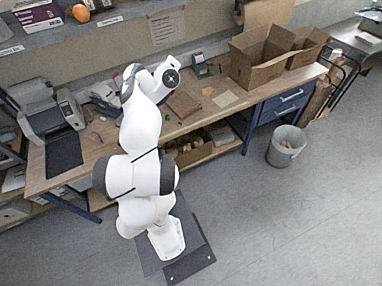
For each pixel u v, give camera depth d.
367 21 1.990
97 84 1.373
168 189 0.460
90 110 1.552
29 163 1.295
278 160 1.928
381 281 1.422
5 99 1.327
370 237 1.590
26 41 0.928
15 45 0.922
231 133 2.000
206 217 1.824
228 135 1.989
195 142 1.802
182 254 0.946
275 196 1.871
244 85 1.472
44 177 1.214
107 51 1.430
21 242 1.872
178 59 1.648
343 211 1.728
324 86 1.702
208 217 1.822
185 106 1.421
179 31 1.543
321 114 2.280
